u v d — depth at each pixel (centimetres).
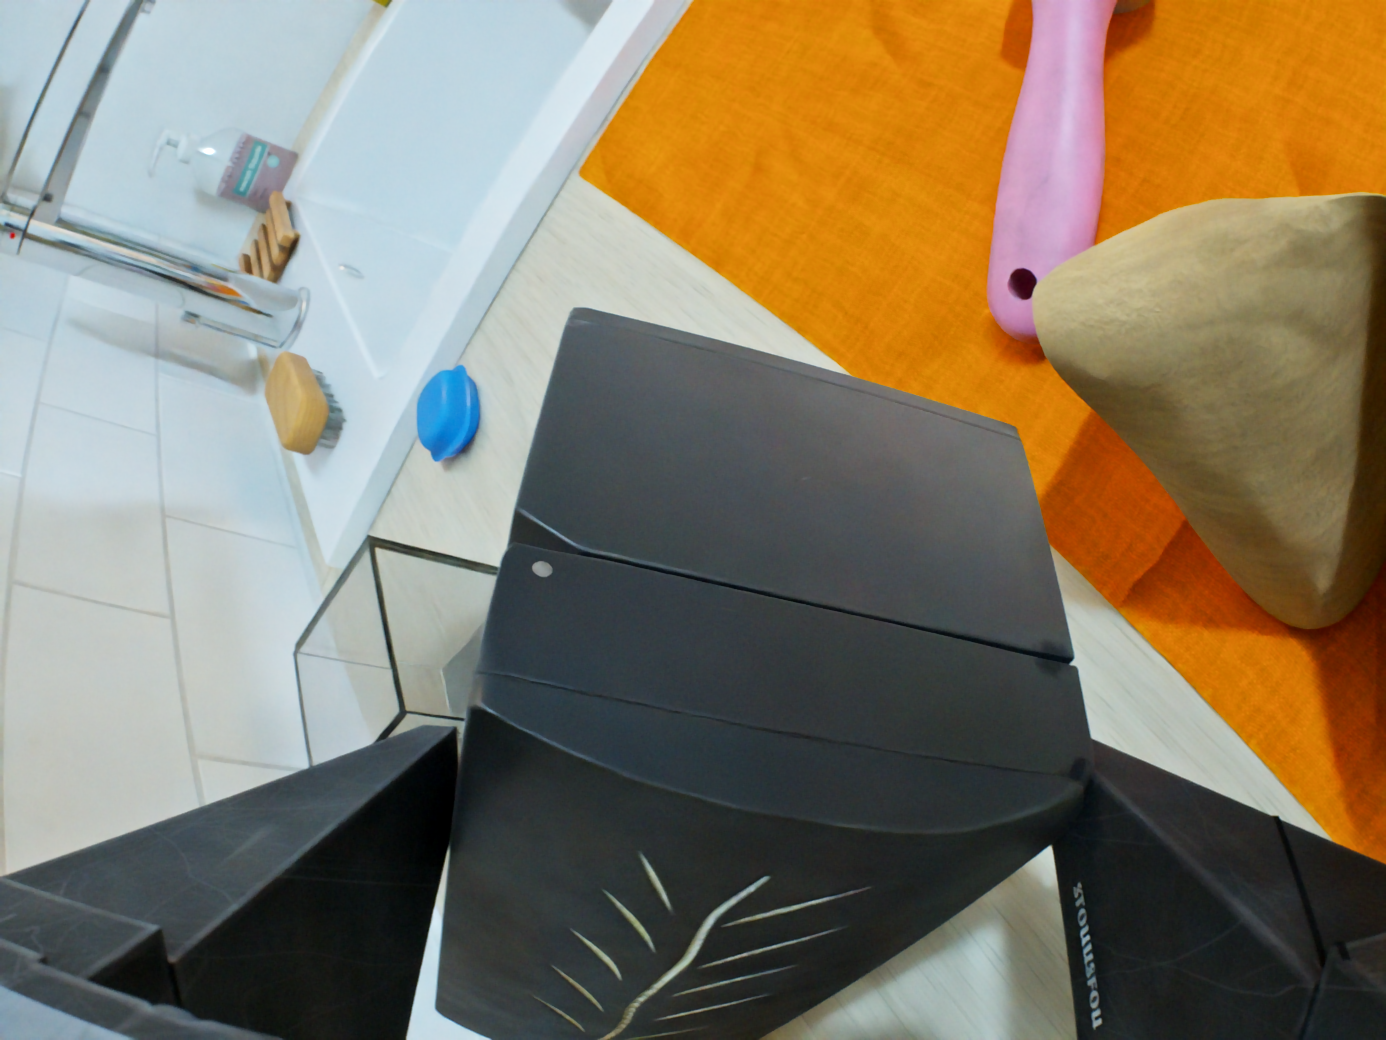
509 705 9.2
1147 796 9.5
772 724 9.8
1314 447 13.2
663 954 12.7
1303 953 5.4
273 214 75.0
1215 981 6.5
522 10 78.3
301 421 51.4
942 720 10.4
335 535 51.6
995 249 23.8
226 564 52.6
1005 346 25.5
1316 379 12.1
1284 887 6.6
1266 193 19.9
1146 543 21.3
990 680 11.0
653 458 11.9
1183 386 13.4
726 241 35.1
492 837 11.1
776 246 33.0
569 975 14.3
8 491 43.8
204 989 6.0
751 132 35.4
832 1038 24.5
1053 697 11.0
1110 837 9.7
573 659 9.7
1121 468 22.2
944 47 29.0
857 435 13.3
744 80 36.5
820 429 13.2
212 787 38.2
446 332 47.0
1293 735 17.5
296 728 45.2
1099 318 13.6
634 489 11.5
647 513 11.3
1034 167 22.6
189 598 47.9
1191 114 21.7
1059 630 11.8
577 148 44.1
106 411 57.0
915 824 9.4
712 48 38.7
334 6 84.8
